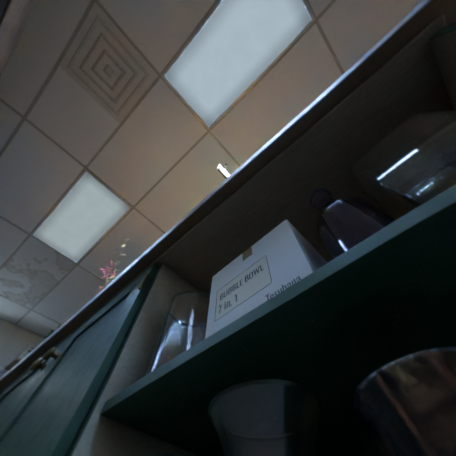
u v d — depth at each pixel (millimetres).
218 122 2212
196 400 342
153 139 2283
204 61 1978
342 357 295
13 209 2633
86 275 3099
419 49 455
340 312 256
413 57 460
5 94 2110
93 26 1882
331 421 374
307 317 259
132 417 363
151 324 528
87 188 2510
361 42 1941
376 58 469
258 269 361
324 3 1829
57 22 1881
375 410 171
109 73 2021
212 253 678
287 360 297
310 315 258
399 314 258
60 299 3303
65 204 2597
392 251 217
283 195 594
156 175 2456
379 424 168
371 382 176
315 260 348
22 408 576
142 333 496
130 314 515
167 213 2670
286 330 269
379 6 1847
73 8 1842
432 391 151
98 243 2855
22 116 2185
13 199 2576
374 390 173
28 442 415
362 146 537
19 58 1989
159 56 1969
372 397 173
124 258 2970
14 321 3497
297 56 1975
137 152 2341
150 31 1895
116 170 2427
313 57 1980
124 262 3000
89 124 2216
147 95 2103
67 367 578
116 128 2230
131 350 454
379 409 168
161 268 676
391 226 219
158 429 383
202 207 621
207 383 321
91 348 549
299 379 318
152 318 540
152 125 2222
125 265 3024
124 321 493
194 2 1817
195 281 729
